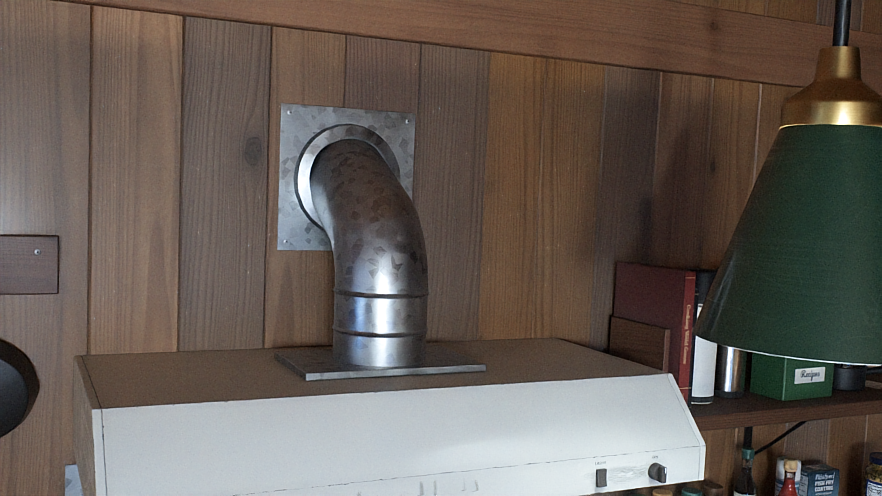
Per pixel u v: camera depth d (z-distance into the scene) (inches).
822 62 38.38
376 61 62.99
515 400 52.75
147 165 57.17
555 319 71.29
